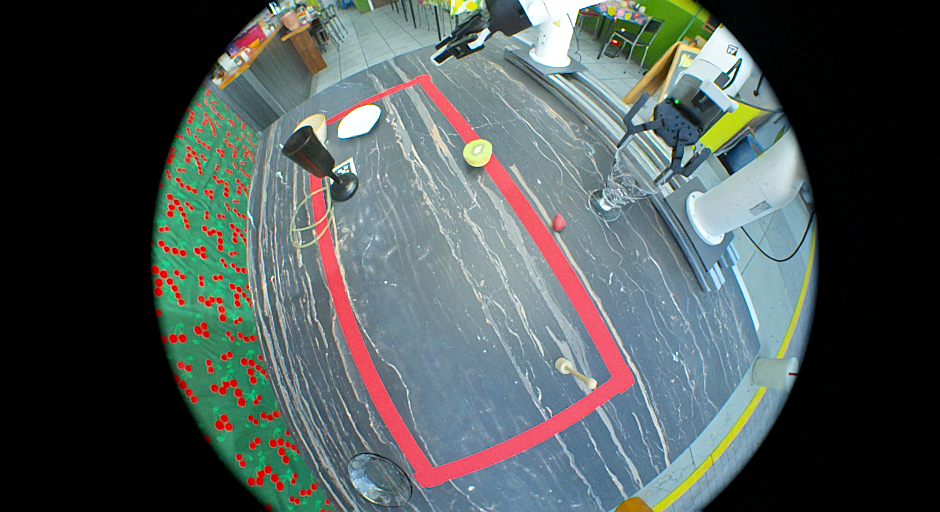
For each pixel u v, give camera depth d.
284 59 1.258
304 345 0.306
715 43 0.102
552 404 0.284
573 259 0.347
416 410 0.283
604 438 0.262
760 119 1.016
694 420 0.252
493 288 0.336
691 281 0.332
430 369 0.302
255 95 0.929
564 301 0.329
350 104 0.480
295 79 1.497
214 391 0.158
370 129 0.440
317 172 0.291
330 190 0.375
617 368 0.296
